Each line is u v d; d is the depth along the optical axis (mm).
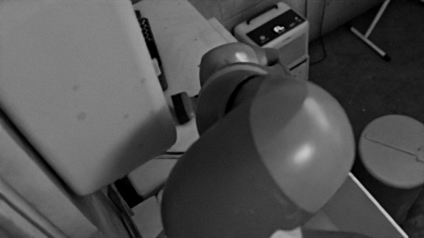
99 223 759
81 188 629
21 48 415
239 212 371
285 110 373
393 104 2242
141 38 508
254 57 745
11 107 461
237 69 585
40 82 457
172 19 1608
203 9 1951
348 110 2265
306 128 362
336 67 2450
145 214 1146
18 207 506
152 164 1247
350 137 388
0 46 399
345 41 2559
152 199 1169
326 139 365
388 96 2277
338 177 376
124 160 636
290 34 1996
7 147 477
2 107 461
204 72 737
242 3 2056
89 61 476
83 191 637
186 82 1411
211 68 726
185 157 415
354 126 2202
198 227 389
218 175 375
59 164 568
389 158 1630
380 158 1637
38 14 401
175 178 408
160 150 668
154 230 1115
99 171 621
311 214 387
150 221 1132
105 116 551
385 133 1698
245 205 368
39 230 552
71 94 494
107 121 559
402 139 1669
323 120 369
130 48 497
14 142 478
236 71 574
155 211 1147
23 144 513
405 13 2632
